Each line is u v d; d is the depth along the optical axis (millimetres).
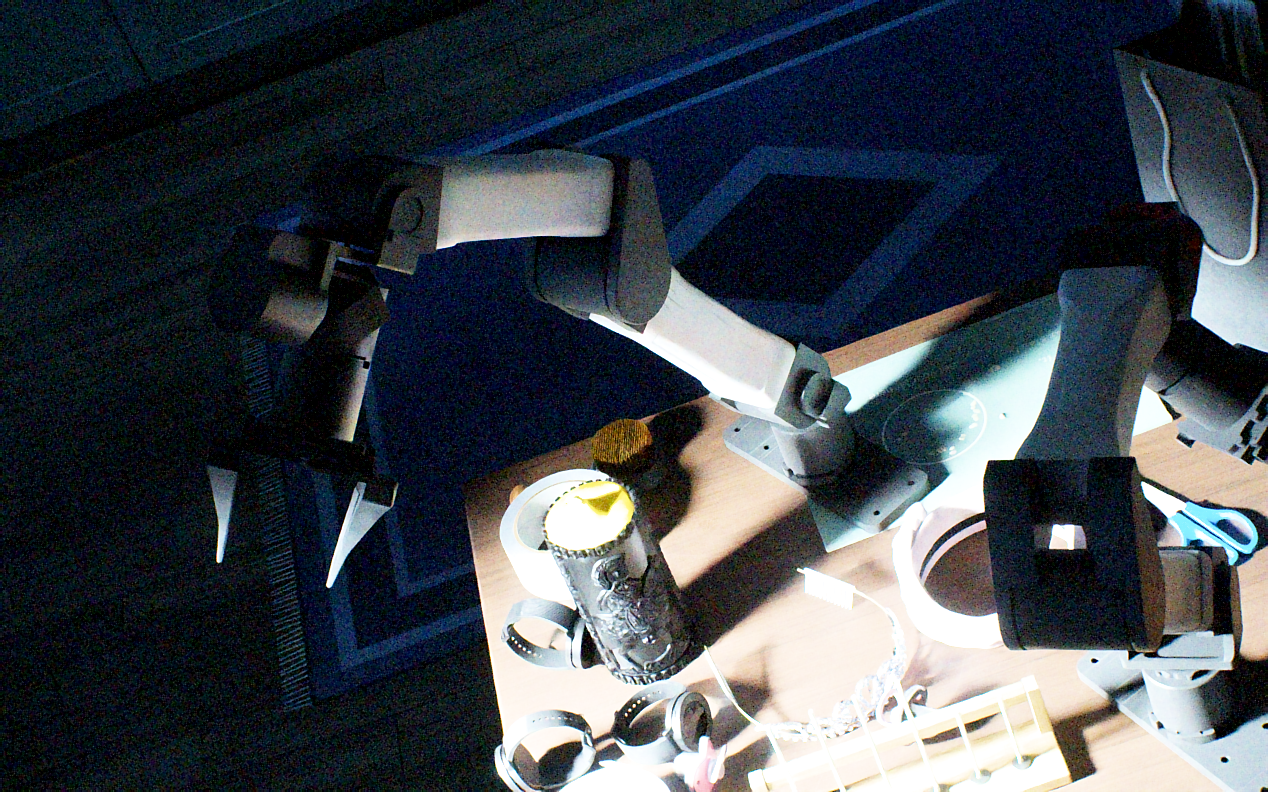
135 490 4020
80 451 4139
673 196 4129
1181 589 1731
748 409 2111
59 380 4302
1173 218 1766
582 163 1836
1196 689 1818
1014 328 2252
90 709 3683
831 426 2140
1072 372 1607
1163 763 1868
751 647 2079
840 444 2155
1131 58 1897
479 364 3972
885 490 2140
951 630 1983
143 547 3911
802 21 4375
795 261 3912
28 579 3943
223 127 4723
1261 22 1907
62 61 4661
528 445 3796
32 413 4257
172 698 3645
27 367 4359
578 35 4570
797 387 2086
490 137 4417
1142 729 1896
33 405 4273
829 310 3804
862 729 1980
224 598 3766
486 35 4667
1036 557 1554
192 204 4567
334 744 3477
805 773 1892
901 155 4020
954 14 4251
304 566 3757
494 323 4035
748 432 2245
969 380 2222
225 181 4587
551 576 2167
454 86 4577
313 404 1686
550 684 2119
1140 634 1544
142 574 3865
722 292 3913
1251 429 1761
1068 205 3807
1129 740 1892
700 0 4528
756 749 1999
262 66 4792
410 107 4572
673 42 4458
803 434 2136
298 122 4654
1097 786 1871
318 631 3646
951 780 1902
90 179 4738
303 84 4744
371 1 4677
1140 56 1888
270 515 3868
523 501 2225
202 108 4796
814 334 3775
